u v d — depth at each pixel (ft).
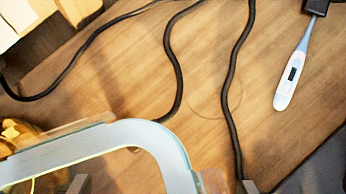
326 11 1.894
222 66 1.983
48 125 1.928
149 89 1.961
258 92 1.962
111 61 1.983
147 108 1.945
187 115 1.941
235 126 1.933
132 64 1.981
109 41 2.000
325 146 1.880
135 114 1.940
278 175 1.895
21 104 1.944
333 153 1.875
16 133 1.589
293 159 1.908
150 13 2.026
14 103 1.945
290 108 1.950
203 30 2.013
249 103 1.953
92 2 1.911
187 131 1.928
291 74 1.943
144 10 1.995
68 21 2.052
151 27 2.014
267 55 1.994
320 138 1.926
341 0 2.013
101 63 1.981
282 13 2.031
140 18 2.022
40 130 1.677
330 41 2.008
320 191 1.845
